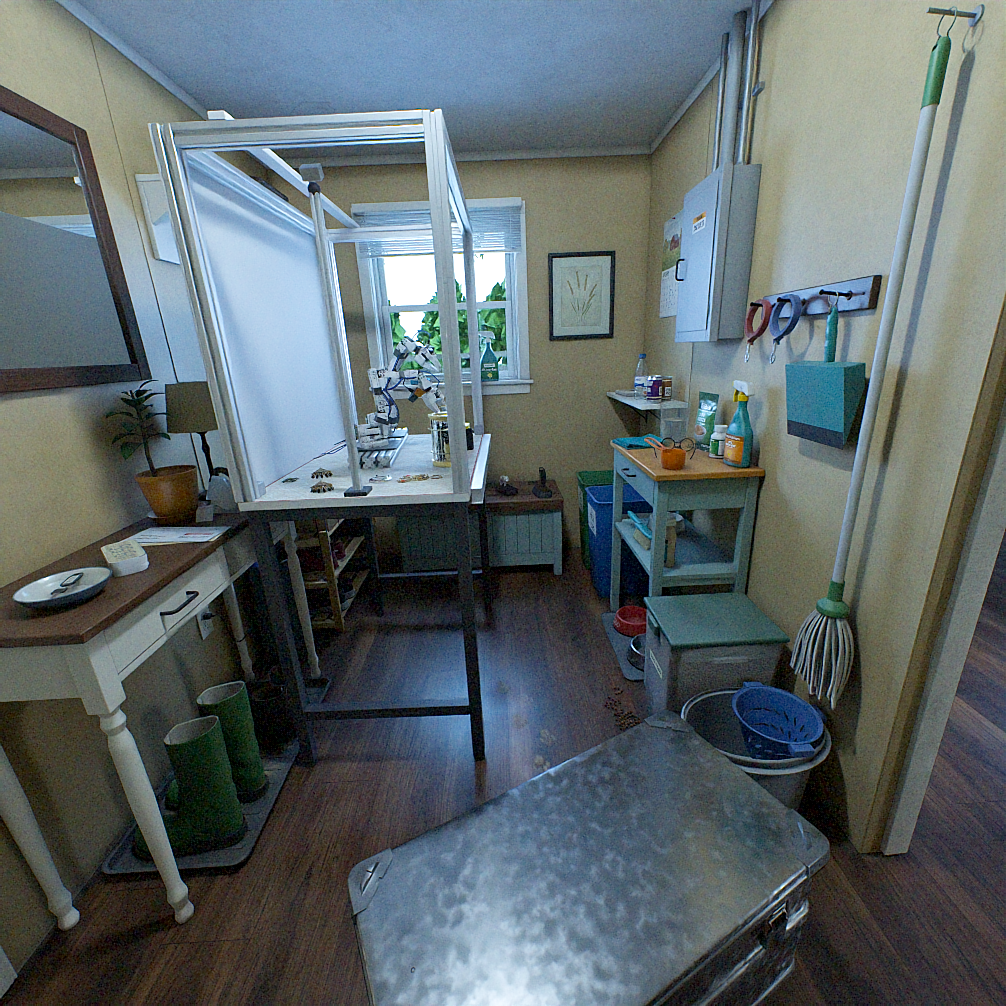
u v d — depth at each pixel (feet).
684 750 3.586
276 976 3.305
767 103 4.678
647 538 6.223
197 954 3.447
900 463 3.334
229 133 3.241
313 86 5.778
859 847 3.901
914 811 3.734
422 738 5.286
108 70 4.621
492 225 8.064
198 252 3.446
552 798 3.252
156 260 5.158
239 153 7.021
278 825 4.374
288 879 3.917
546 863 2.844
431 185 3.317
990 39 2.612
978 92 2.689
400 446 5.922
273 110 6.294
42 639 2.743
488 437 6.566
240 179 4.104
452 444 3.887
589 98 6.349
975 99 2.707
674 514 6.872
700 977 2.522
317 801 4.593
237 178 4.057
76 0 4.259
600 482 9.319
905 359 3.252
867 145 3.485
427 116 3.193
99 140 4.471
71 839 3.846
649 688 5.443
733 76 4.954
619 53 5.393
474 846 2.960
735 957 2.684
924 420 3.130
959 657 3.289
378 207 7.875
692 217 5.554
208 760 3.884
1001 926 3.402
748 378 5.278
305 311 5.582
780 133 4.497
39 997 3.250
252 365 4.362
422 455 5.560
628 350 8.926
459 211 5.174
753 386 4.892
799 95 4.202
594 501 7.491
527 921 2.561
